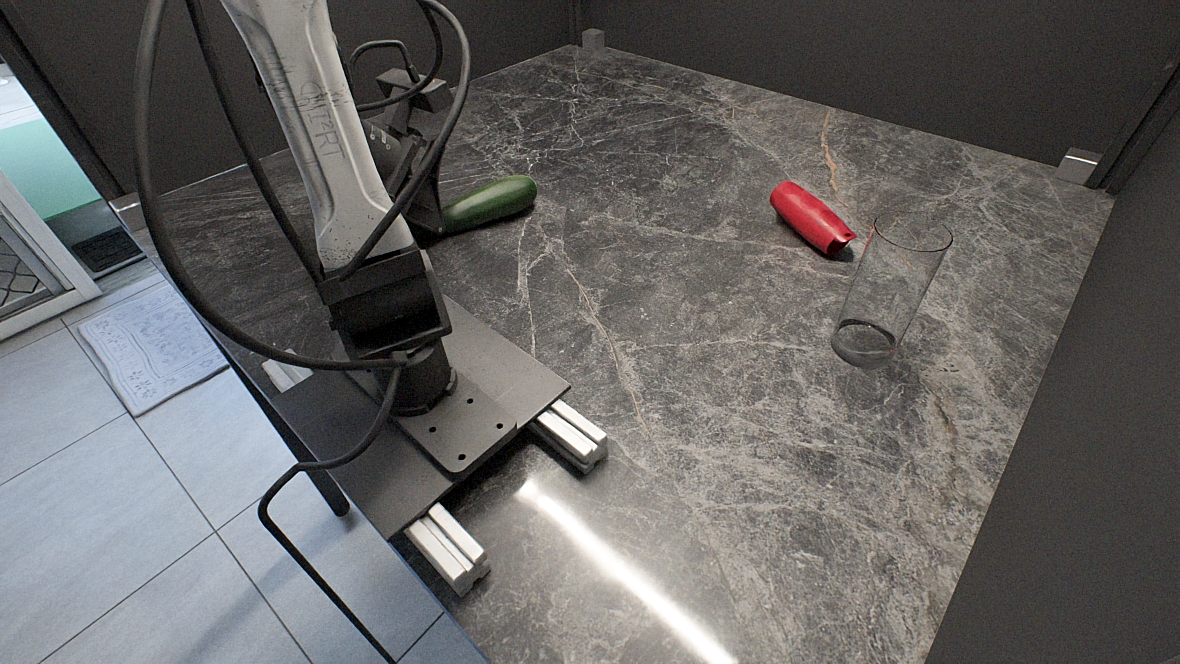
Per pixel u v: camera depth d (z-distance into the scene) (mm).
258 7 317
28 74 665
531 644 386
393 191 649
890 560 422
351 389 513
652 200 810
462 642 1195
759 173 860
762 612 397
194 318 1977
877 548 429
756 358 577
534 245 735
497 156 923
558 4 1261
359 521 1404
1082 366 420
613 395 546
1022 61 813
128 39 748
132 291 2108
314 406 499
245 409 1677
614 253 717
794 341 594
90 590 1295
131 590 1293
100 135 740
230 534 1387
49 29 689
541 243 738
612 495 467
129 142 797
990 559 361
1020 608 267
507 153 930
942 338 592
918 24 876
